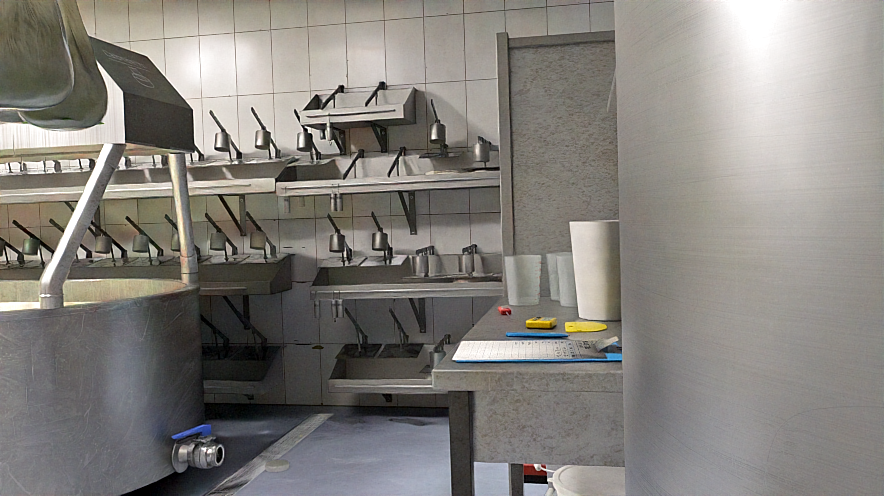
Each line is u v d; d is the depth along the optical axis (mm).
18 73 947
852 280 431
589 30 4349
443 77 4524
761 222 488
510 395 1438
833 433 446
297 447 3913
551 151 2574
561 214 2576
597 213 2553
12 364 2678
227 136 4513
